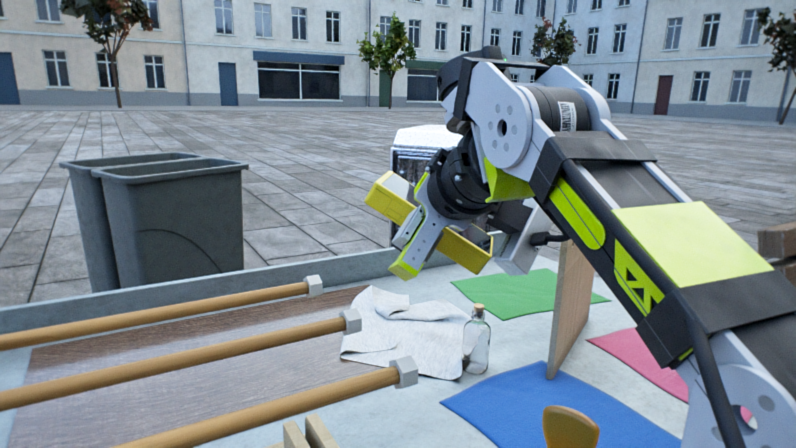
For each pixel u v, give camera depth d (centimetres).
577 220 27.7
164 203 176.8
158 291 85.7
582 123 32.6
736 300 22.0
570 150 27.8
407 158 266.1
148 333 80.6
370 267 106.5
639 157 30.0
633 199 27.3
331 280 102.5
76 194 193.5
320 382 68.3
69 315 79.7
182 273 188.4
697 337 20.1
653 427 60.9
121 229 176.2
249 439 57.4
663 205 26.9
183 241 186.2
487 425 60.6
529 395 66.9
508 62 37.7
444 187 43.8
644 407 65.1
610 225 24.1
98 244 192.6
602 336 83.7
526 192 38.6
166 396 64.4
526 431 59.7
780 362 20.7
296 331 37.7
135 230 172.3
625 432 60.0
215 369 70.8
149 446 25.4
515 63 37.8
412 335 81.8
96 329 38.2
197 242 190.2
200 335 80.4
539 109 31.4
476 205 42.9
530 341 81.7
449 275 110.3
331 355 75.3
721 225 26.7
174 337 79.5
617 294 25.6
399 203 54.0
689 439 22.4
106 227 190.2
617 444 57.9
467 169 38.7
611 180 28.2
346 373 70.6
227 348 35.1
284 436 51.0
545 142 28.3
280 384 67.6
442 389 67.9
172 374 69.3
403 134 267.7
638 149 30.6
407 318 87.0
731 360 20.7
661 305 22.2
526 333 84.4
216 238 196.8
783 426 18.7
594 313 92.8
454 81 40.1
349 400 65.0
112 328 38.8
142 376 32.5
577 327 81.6
